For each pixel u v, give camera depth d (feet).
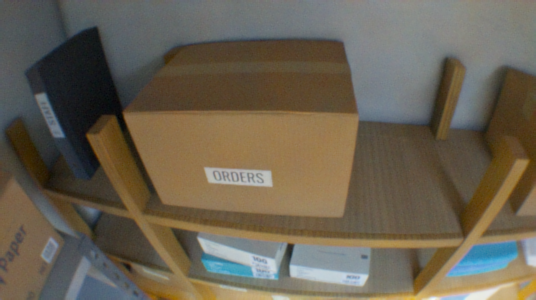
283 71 1.693
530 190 1.493
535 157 1.467
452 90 2.079
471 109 2.374
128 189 1.773
